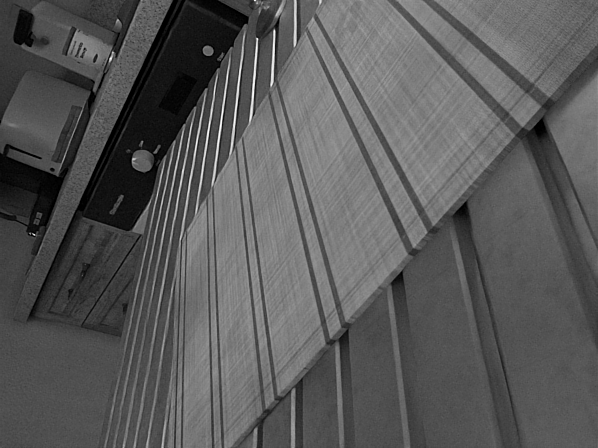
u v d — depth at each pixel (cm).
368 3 33.1
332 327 24.5
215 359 35.6
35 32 124.9
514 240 17.4
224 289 38.6
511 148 18.7
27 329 154.0
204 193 54.0
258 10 60.4
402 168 23.8
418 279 20.9
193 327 41.8
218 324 37.3
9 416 139.7
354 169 27.6
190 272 47.6
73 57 114.6
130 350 59.8
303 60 40.1
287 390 26.6
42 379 149.2
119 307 151.7
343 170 28.6
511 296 16.7
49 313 154.5
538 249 16.4
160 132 92.5
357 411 21.5
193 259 48.2
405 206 22.6
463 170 20.1
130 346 60.5
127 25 82.6
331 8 38.6
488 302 19.0
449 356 18.2
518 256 17.0
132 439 47.8
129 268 133.8
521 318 16.1
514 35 20.1
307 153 33.6
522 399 15.2
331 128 31.7
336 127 31.2
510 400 16.8
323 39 37.9
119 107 87.6
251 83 52.4
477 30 22.3
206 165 57.2
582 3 17.6
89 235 123.2
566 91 17.5
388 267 22.3
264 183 38.6
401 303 22.3
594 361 13.7
